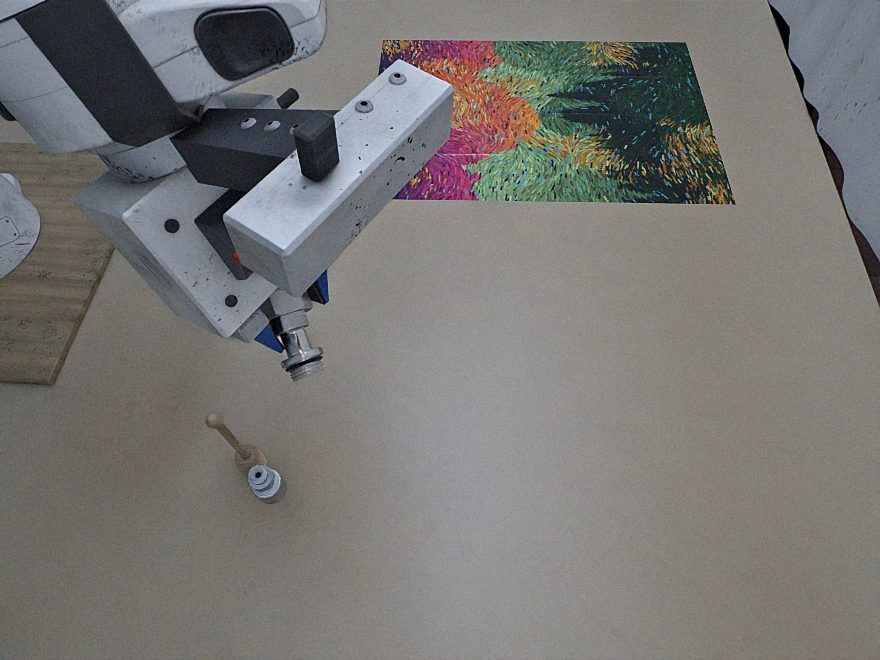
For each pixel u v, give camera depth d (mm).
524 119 717
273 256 166
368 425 517
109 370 549
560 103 731
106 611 443
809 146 687
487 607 441
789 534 464
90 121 204
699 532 466
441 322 570
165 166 236
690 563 455
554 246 616
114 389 539
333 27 821
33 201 647
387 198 200
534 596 444
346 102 738
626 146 690
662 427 512
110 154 233
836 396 524
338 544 466
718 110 721
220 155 212
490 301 582
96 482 494
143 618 440
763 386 530
